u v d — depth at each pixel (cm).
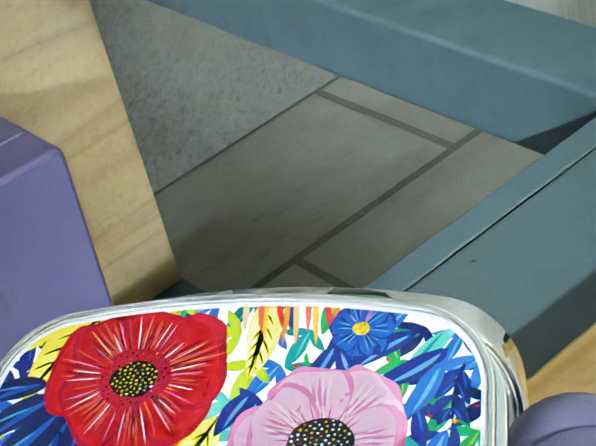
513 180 56.6
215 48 137.0
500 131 66.0
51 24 100.8
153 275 114.8
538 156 129.3
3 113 100.7
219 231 130.5
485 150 131.9
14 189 89.0
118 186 109.5
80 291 95.0
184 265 127.4
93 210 108.7
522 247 52.9
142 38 131.1
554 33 64.3
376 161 134.3
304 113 144.0
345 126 140.4
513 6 67.1
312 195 132.0
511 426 15.8
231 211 132.7
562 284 50.8
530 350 48.4
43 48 101.1
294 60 144.1
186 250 129.2
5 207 89.0
